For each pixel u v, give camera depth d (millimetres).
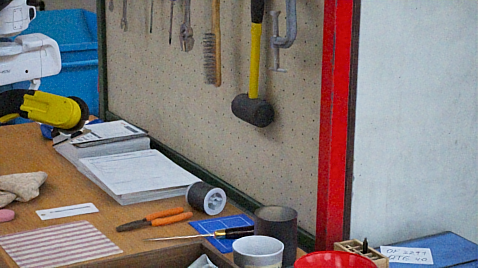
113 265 1658
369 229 1866
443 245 1883
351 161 1808
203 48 2215
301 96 1853
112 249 1849
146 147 2447
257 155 2046
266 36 1945
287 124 1915
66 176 2294
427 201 1925
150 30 2405
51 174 2308
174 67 2377
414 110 1844
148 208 2081
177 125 2407
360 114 1780
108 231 1946
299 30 1828
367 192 1839
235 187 2161
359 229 1853
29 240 1891
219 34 2035
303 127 1862
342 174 1792
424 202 1921
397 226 1901
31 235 1917
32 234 1922
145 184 2152
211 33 2045
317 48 1780
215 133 2217
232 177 2167
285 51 1885
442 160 1916
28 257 1807
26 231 1938
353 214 1835
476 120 1934
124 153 2388
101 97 2852
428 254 1836
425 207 1926
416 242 1897
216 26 2031
